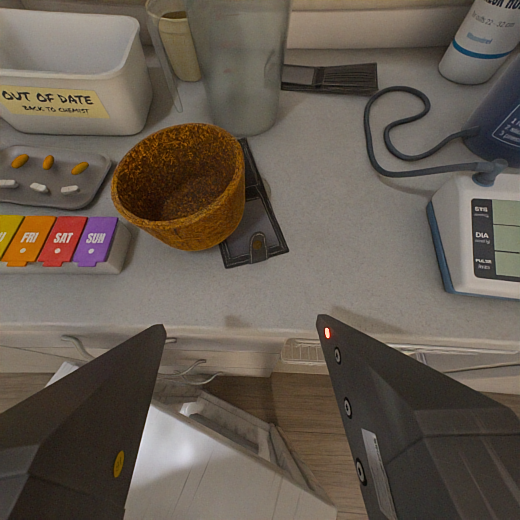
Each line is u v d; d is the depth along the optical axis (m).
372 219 0.314
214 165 0.297
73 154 0.356
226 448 0.277
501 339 0.249
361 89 0.421
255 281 0.276
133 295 0.269
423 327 0.253
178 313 0.260
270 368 0.675
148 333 0.139
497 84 0.331
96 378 0.095
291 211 0.320
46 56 0.406
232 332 0.261
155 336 0.142
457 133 0.352
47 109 0.346
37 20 0.374
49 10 0.474
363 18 0.461
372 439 0.094
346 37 0.483
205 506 0.257
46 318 0.259
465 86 0.437
